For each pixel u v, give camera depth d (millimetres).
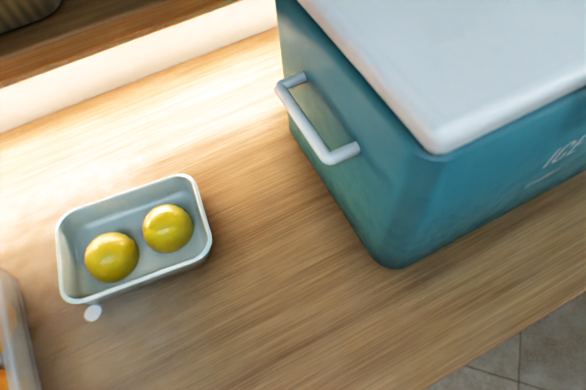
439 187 295
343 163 406
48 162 559
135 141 568
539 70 253
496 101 244
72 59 493
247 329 427
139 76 630
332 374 400
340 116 359
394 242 389
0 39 466
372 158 334
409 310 427
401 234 369
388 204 345
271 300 442
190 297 449
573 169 457
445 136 238
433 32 277
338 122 370
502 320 415
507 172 341
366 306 432
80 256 475
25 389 404
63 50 475
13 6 449
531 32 271
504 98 245
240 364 410
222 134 564
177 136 568
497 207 426
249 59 638
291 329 425
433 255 456
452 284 438
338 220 486
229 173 530
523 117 274
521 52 262
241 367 409
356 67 293
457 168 277
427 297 432
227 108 588
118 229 492
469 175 300
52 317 447
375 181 349
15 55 454
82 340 432
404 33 279
